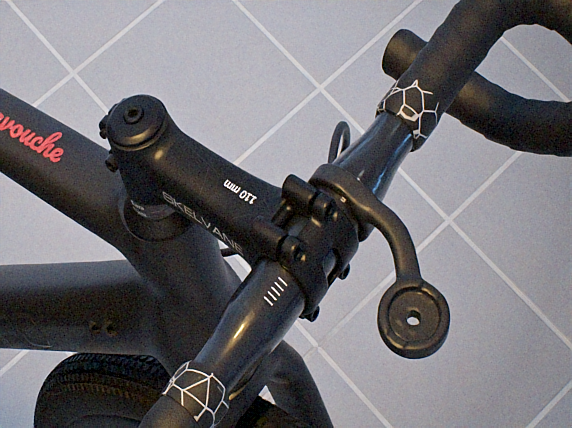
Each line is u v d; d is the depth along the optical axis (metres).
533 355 1.819
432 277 1.864
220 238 0.883
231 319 0.832
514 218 1.898
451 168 1.929
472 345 1.825
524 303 1.848
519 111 1.017
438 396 1.797
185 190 0.883
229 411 1.019
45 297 1.127
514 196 1.911
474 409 1.790
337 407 1.792
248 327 0.828
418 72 0.894
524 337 1.829
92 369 1.189
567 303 1.848
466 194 1.913
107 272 1.066
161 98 1.976
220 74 1.991
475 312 1.843
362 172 0.864
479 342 1.826
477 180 1.921
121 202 0.957
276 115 1.964
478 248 1.880
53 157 0.993
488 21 0.909
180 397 0.812
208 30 2.021
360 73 1.991
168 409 0.810
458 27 0.905
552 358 1.817
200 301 0.969
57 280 1.123
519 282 1.860
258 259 0.855
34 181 0.998
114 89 1.982
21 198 1.914
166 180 0.890
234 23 2.026
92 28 2.023
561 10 0.917
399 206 1.906
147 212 0.927
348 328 1.835
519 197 1.911
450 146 1.943
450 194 1.913
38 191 1.001
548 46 2.007
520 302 1.849
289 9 2.035
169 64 1.998
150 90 1.981
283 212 0.858
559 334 1.830
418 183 1.920
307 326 1.836
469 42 0.902
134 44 2.012
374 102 1.972
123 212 0.952
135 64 1.999
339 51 2.006
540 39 2.012
